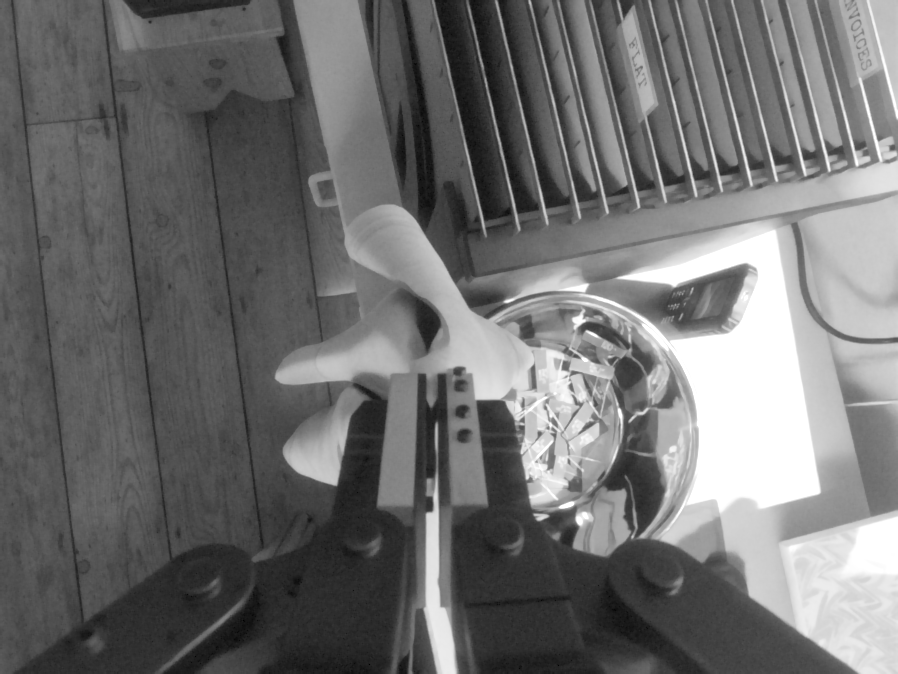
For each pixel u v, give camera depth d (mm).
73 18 1155
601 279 587
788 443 621
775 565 611
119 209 1143
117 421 1118
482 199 362
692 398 508
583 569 78
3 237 1114
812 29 343
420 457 91
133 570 1105
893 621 545
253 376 1154
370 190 584
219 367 1147
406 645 81
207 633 64
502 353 221
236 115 1182
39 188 1127
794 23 355
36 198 1125
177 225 1154
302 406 1162
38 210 1124
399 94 440
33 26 1145
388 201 585
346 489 91
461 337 136
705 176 361
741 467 613
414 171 448
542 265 326
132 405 1123
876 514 739
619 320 518
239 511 1135
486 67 362
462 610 71
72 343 1117
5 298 1108
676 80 341
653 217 330
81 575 1094
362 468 94
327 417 329
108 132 1149
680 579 69
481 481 87
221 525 1129
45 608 1083
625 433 589
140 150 1154
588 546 523
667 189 325
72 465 1104
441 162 397
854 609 541
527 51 332
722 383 616
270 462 1148
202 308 1150
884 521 551
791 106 348
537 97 332
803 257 629
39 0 1149
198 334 1146
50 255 1122
